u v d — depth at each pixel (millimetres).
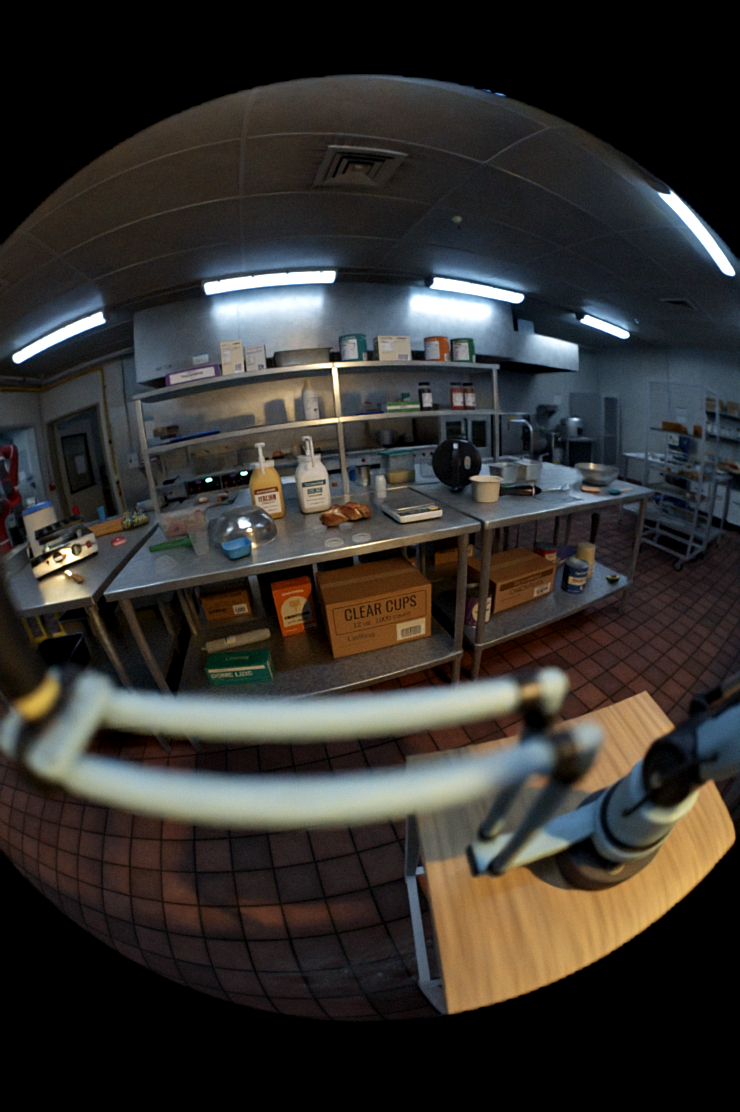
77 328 1922
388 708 146
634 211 761
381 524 1346
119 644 1729
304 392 1771
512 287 2841
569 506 1397
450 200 1329
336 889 748
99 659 1578
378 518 1424
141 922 423
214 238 1537
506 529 2601
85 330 2203
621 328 3459
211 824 969
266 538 1260
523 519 1333
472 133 592
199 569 1077
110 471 3794
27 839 480
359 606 1507
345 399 4433
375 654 1581
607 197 769
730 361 2398
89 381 3269
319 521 1458
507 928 182
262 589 2207
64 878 417
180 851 821
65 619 1771
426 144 759
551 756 116
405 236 1884
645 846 164
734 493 2767
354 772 1234
